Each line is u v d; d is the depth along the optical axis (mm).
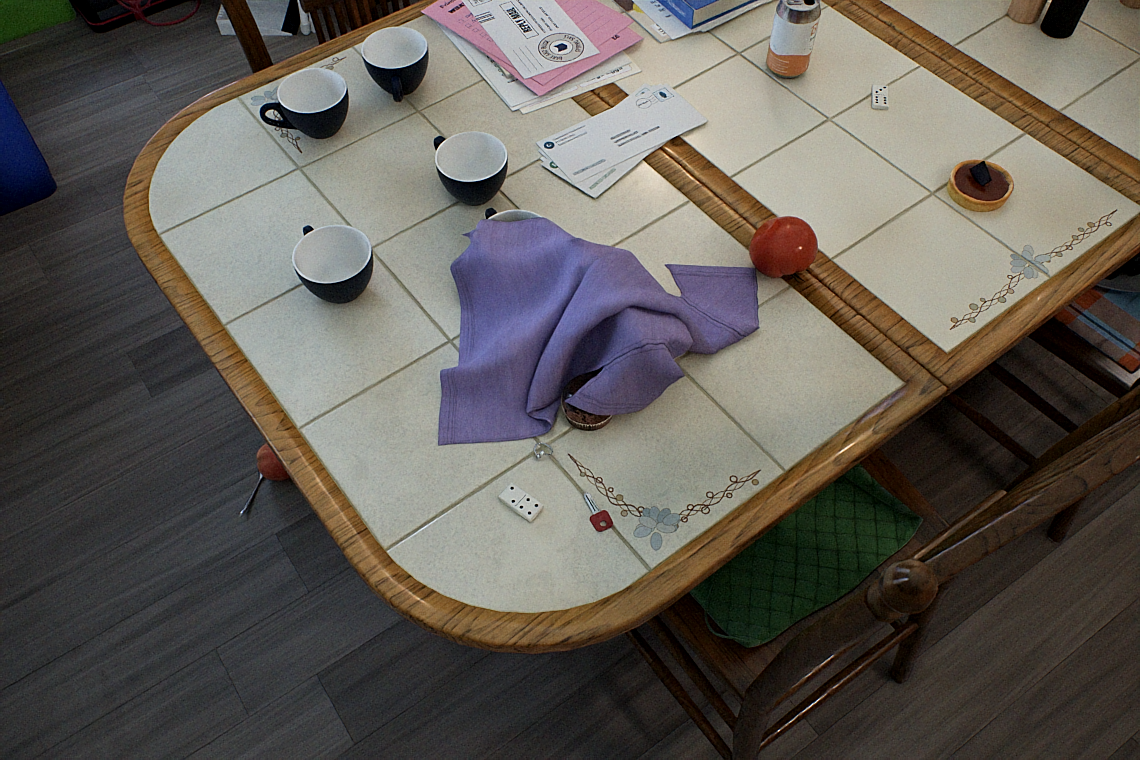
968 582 1861
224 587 1871
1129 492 1968
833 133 1460
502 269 1224
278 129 1477
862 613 804
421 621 1038
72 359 2182
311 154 1446
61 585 1878
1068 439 1135
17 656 1801
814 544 1405
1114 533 1917
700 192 1393
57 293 2290
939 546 1015
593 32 1582
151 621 1834
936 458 2015
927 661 1776
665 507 1109
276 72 1553
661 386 1144
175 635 1818
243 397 1200
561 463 1143
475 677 1766
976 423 1905
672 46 1582
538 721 1721
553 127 1475
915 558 1079
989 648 1789
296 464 1145
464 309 1270
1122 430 894
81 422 2087
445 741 1704
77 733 1721
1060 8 1541
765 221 1360
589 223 1361
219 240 1349
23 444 2057
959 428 2056
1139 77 1521
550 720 1722
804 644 975
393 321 1266
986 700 1736
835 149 1441
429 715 1729
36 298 2282
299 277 1232
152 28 2856
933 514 1439
